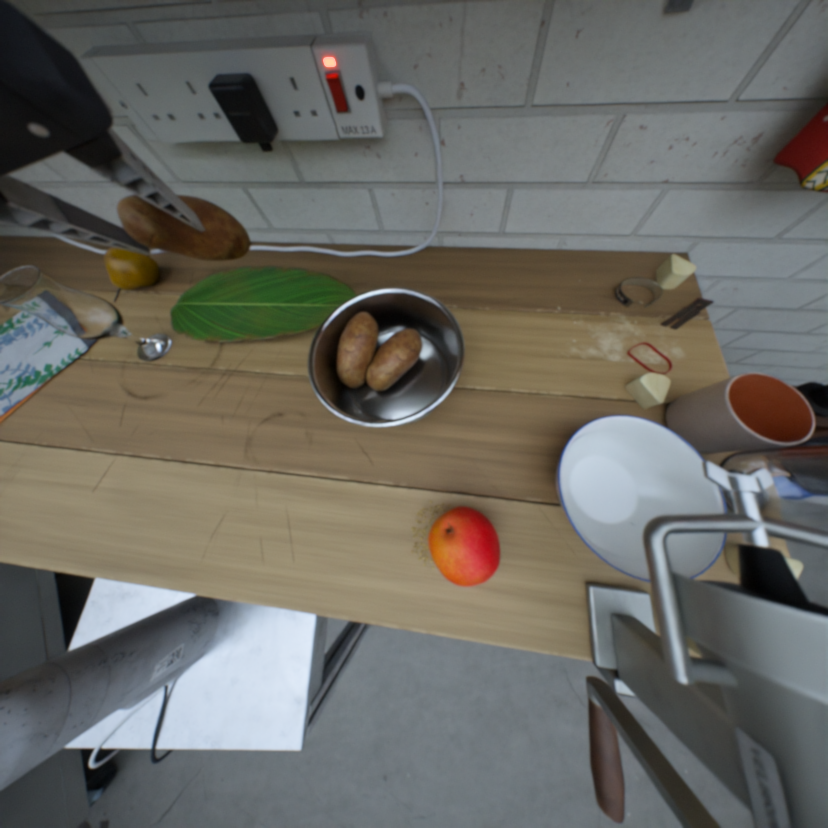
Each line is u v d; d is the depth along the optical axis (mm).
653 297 385
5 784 219
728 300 503
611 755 243
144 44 262
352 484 312
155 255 485
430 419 336
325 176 366
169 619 358
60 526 315
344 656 501
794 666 98
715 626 118
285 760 850
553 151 313
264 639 399
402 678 907
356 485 312
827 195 325
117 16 250
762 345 623
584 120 284
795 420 245
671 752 806
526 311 393
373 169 352
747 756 118
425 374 357
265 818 806
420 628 258
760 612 108
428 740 847
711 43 229
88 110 120
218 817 812
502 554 277
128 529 309
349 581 276
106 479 333
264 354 389
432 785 810
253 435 343
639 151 304
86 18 253
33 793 684
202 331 392
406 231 435
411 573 275
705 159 305
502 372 355
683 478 259
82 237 184
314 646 397
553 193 356
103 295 455
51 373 395
